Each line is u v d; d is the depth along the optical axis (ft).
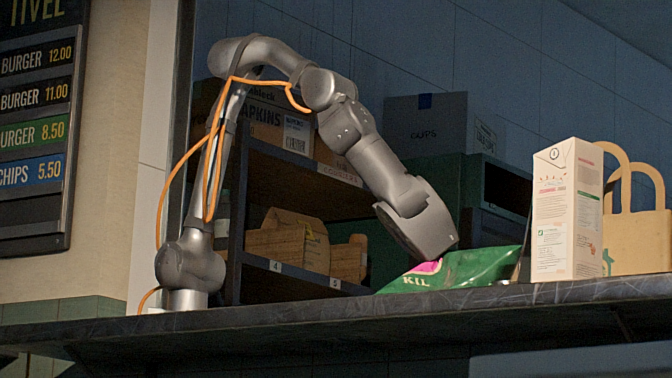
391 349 8.422
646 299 6.721
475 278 7.919
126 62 10.193
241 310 7.999
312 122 15.781
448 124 17.500
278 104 15.498
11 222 10.303
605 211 9.428
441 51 20.238
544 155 7.514
